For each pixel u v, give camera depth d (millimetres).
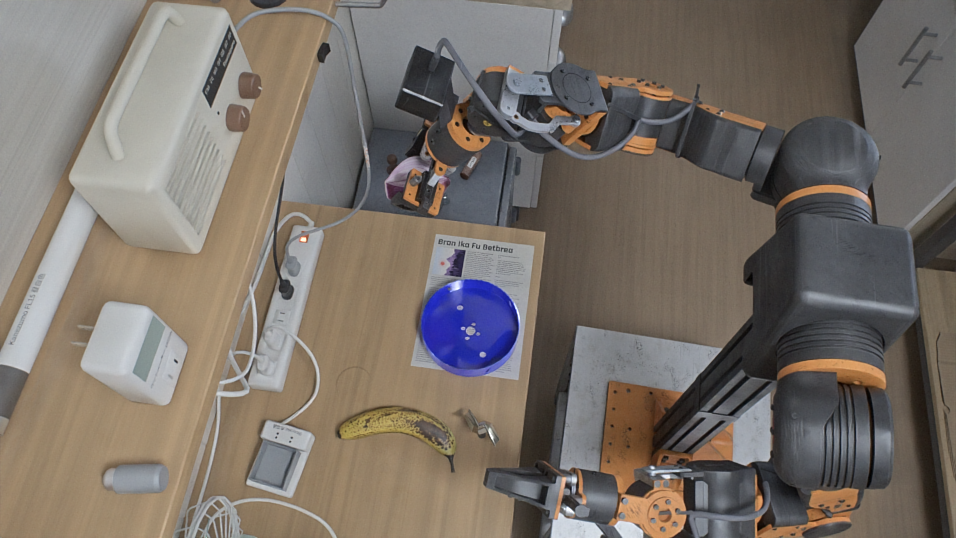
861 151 744
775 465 665
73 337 572
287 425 1018
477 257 1170
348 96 1553
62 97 630
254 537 965
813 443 626
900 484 1789
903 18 2019
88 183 514
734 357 918
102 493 517
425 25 1477
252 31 720
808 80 2377
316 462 1023
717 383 995
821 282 658
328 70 1388
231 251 607
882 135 2068
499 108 709
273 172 643
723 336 1968
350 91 1564
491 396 1067
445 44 695
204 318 579
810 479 639
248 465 1021
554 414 1871
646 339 1458
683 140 841
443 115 765
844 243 677
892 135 2008
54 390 552
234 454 1028
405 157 1698
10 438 535
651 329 1978
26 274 597
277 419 1051
